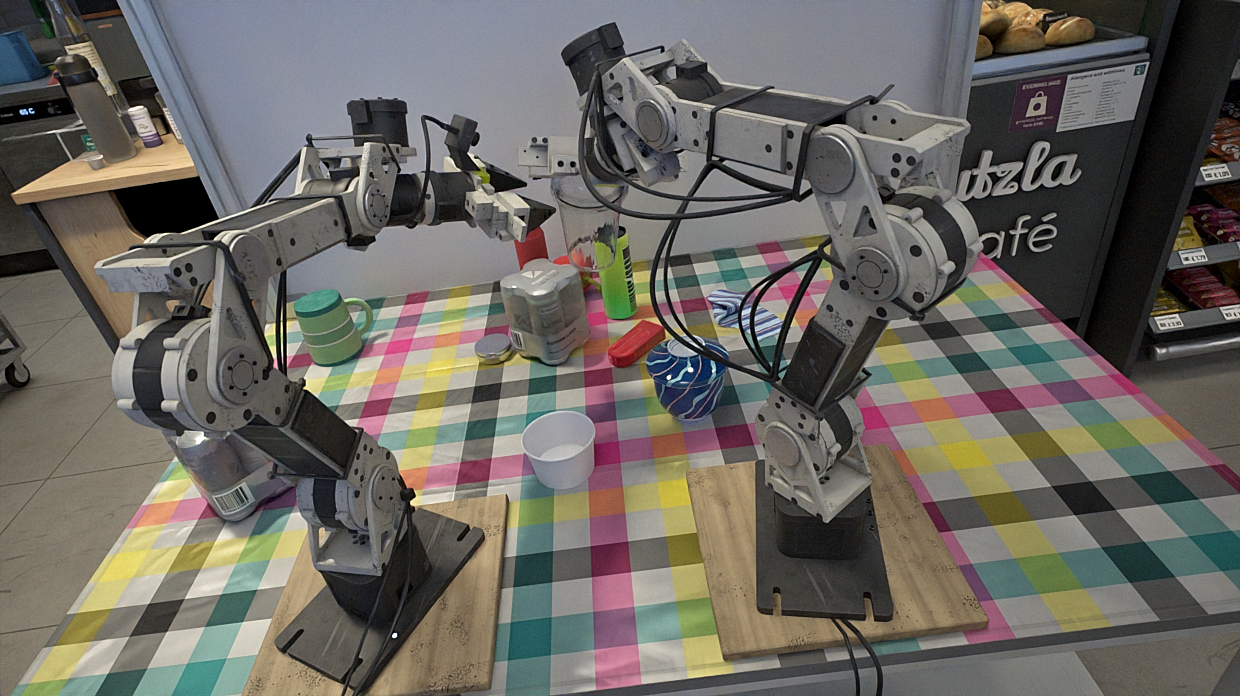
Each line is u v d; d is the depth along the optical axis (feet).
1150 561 2.289
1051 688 3.507
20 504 7.036
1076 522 2.452
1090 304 6.391
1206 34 4.953
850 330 1.818
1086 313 6.443
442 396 3.602
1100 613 2.165
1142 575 2.252
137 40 3.617
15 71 11.402
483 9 3.735
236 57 3.804
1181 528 2.376
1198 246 5.910
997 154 5.537
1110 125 5.479
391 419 3.496
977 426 2.908
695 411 3.040
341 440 2.089
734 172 1.837
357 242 2.283
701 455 2.984
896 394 3.143
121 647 2.554
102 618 2.679
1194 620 2.132
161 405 1.574
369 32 3.769
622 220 4.430
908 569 2.333
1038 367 3.167
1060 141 5.518
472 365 3.807
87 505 6.882
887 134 1.699
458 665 2.260
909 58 3.978
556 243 4.494
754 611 2.279
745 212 4.441
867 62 3.979
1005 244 5.983
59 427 8.129
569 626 2.377
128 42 5.508
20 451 7.824
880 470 2.716
